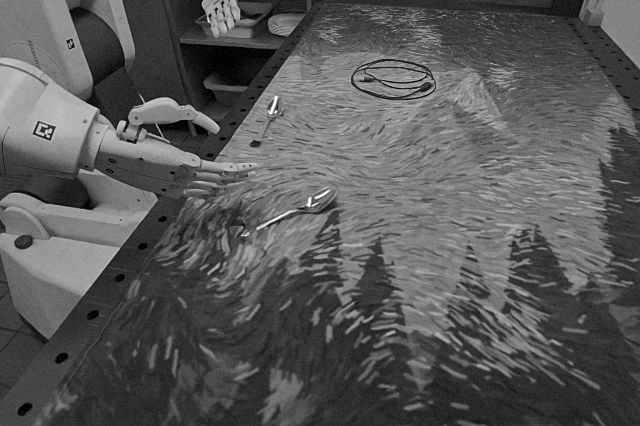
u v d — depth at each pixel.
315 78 0.865
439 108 0.759
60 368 0.385
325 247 0.499
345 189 0.582
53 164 0.396
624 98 0.788
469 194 0.571
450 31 1.080
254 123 0.726
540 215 0.537
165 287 0.456
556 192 0.572
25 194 1.089
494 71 0.884
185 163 0.443
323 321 0.421
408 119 0.730
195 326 0.418
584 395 0.359
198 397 0.363
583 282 0.453
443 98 0.790
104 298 0.446
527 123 0.716
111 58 0.781
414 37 1.047
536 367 0.379
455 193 0.573
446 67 0.901
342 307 0.433
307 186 0.589
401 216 0.539
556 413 0.348
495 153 0.646
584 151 0.646
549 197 0.564
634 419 0.342
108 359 0.391
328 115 0.744
